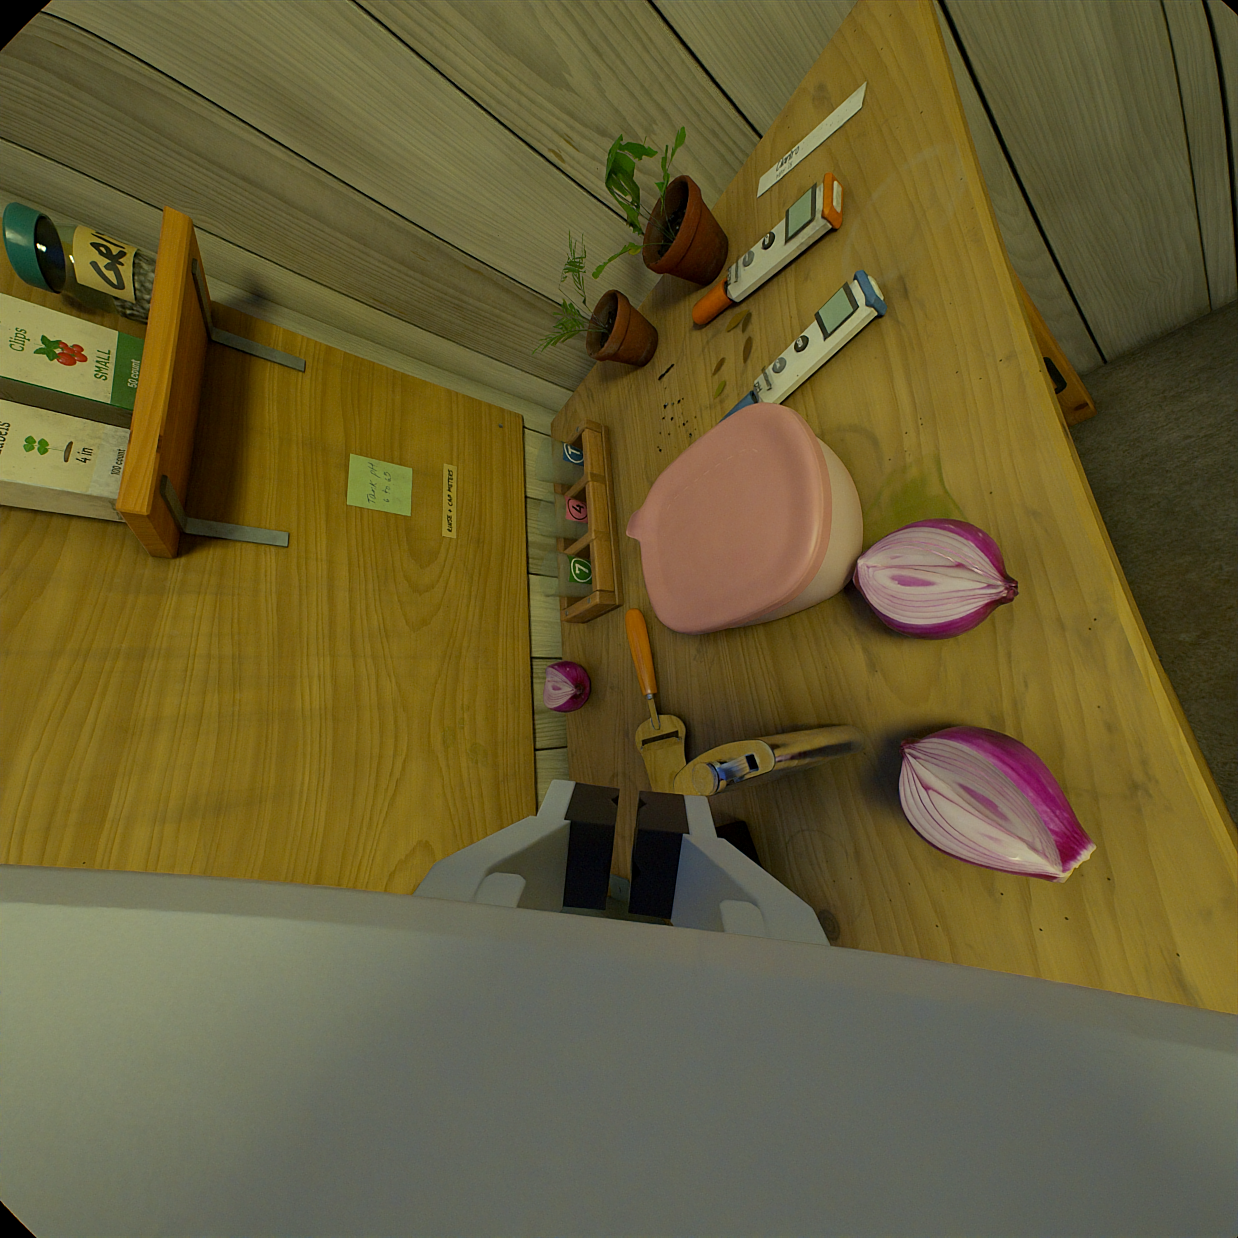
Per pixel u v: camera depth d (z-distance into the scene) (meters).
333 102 0.442
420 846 0.538
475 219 0.536
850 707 0.334
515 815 0.611
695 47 0.426
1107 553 0.236
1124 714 0.225
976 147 0.523
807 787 0.357
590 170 0.501
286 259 0.565
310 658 0.520
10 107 0.436
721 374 0.468
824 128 0.389
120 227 0.530
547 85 0.439
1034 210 0.597
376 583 0.581
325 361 0.613
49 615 0.420
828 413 0.365
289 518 0.543
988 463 0.276
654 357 0.566
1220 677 0.753
